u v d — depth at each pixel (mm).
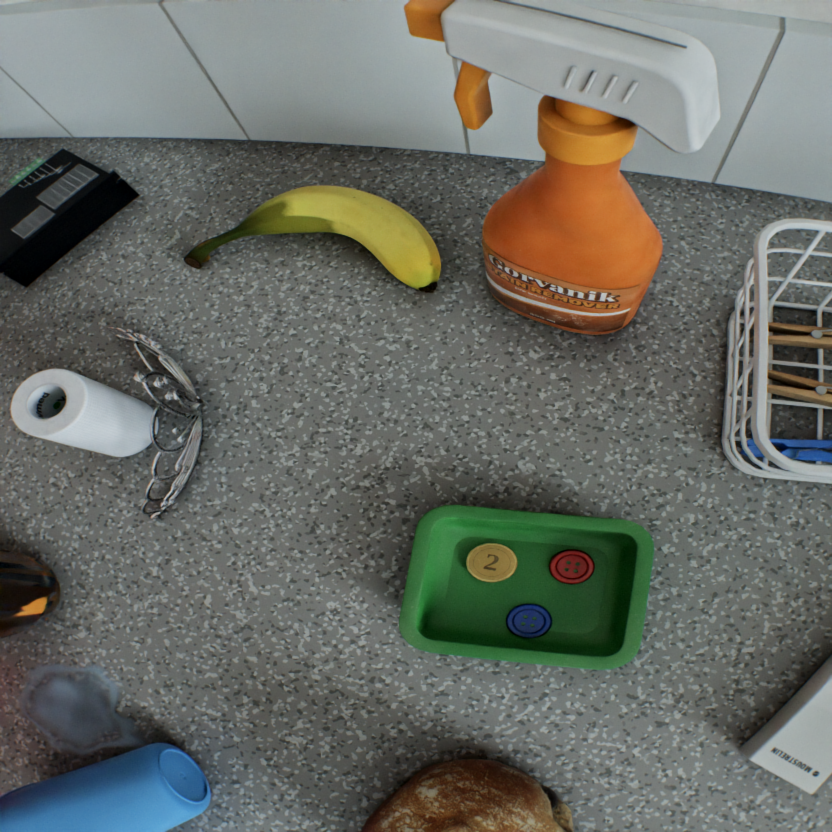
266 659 340
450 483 357
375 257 405
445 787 276
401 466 363
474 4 174
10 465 393
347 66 348
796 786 286
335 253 409
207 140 454
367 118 399
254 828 312
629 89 176
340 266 406
